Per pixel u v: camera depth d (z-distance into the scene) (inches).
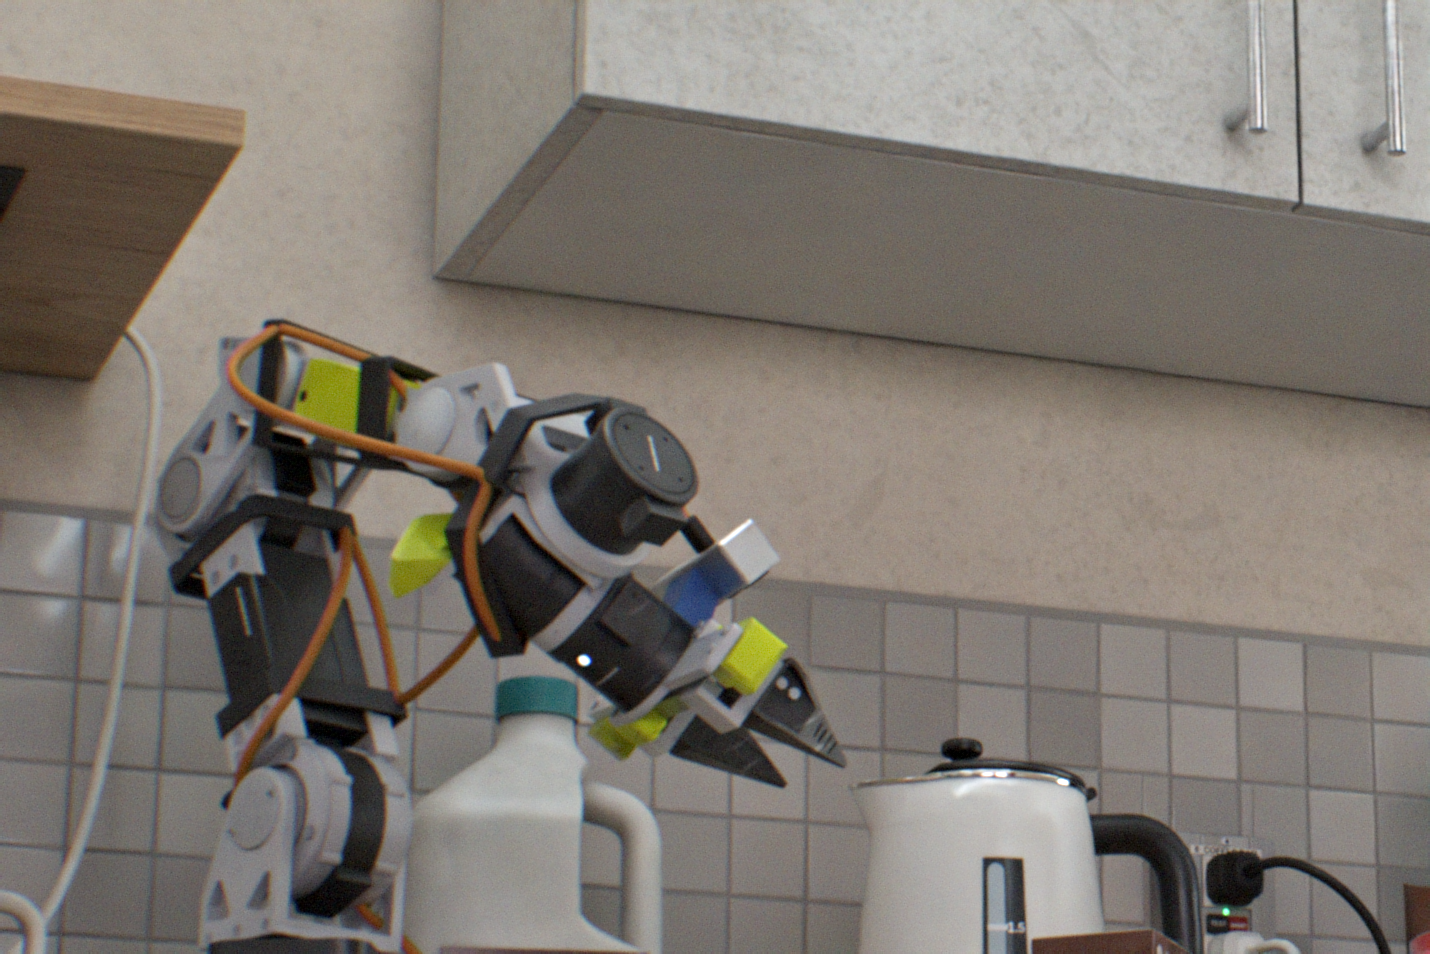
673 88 95.48
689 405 107.30
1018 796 93.90
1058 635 109.95
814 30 97.50
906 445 109.69
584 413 84.36
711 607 83.51
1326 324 110.15
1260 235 103.91
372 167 105.33
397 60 106.45
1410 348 112.12
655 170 98.75
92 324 96.87
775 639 80.93
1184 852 97.51
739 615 106.16
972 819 93.45
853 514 108.46
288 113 104.76
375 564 102.33
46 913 92.41
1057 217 102.36
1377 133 102.57
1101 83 100.52
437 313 105.00
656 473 80.42
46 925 92.37
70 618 98.68
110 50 103.18
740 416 107.84
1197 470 113.32
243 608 85.67
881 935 93.31
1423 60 104.85
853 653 107.24
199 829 98.62
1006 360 111.70
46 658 98.17
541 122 97.22
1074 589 110.66
